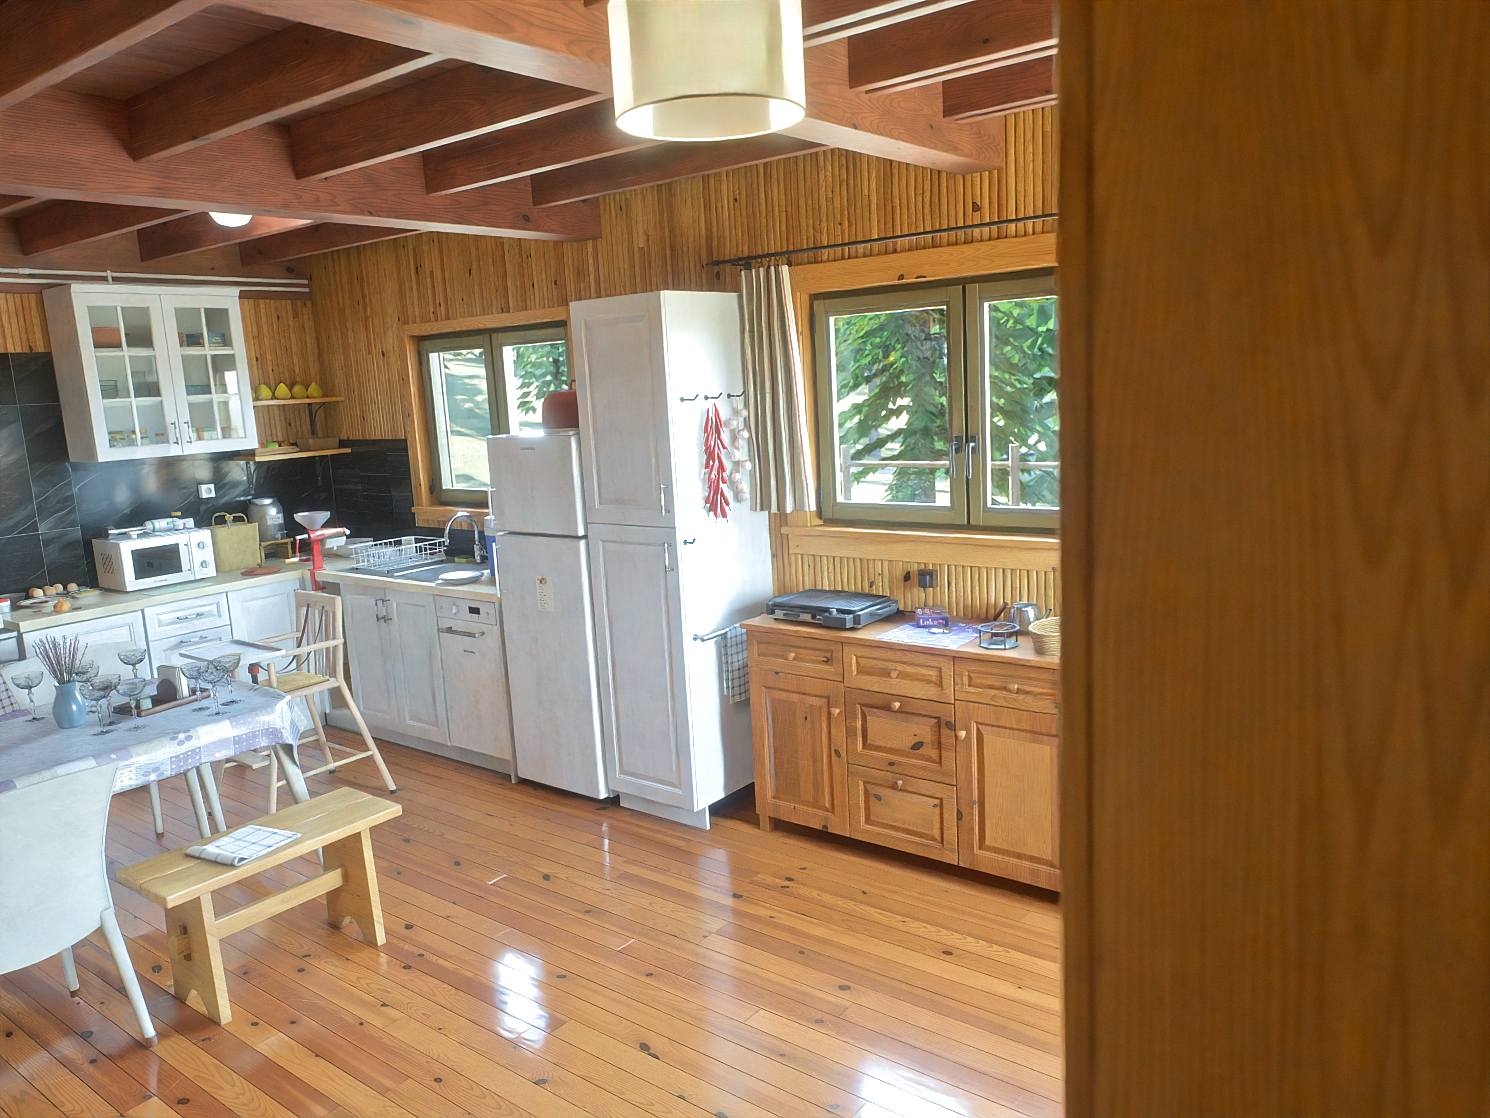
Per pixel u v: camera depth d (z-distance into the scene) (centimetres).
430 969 345.0
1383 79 45.2
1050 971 324.3
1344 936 51.7
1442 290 45.1
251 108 290.8
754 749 426.7
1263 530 50.8
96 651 441.1
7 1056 312.8
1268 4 47.2
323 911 388.0
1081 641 57.4
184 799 506.2
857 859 404.6
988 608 401.2
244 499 616.7
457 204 428.1
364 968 348.0
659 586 422.8
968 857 374.1
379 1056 301.5
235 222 460.1
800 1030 302.1
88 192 328.0
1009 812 361.4
